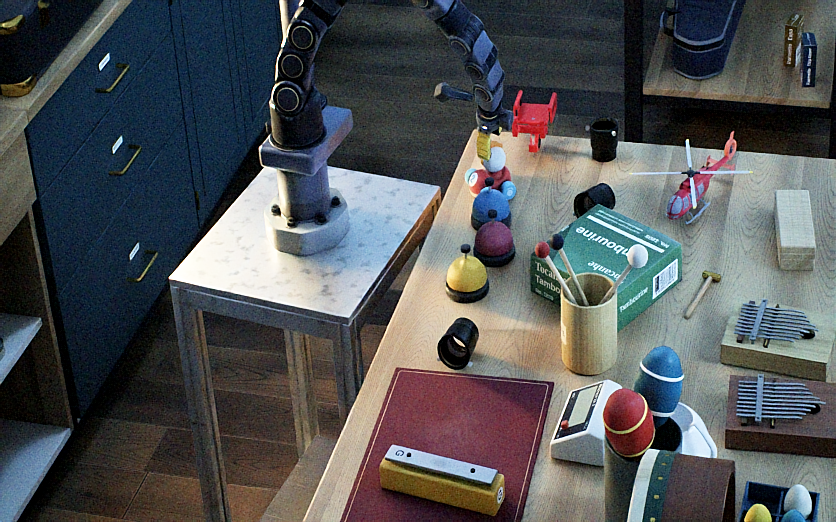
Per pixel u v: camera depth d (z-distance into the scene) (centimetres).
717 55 492.0
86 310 402.4
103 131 404.1
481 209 313.9
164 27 434.3
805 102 481.8
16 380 400.0
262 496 395.3
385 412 274.1
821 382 267.1
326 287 308.1
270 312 307.8
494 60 294.3
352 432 271.3
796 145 504.7
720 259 302.8
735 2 508.6
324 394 424.6
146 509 394.5
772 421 259.2
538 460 262.6
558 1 594.3
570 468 260.5
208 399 328.6
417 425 270.9
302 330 306.6
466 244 296.9
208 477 336.6
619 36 569.5
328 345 441.0
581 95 538.6
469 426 269.8
